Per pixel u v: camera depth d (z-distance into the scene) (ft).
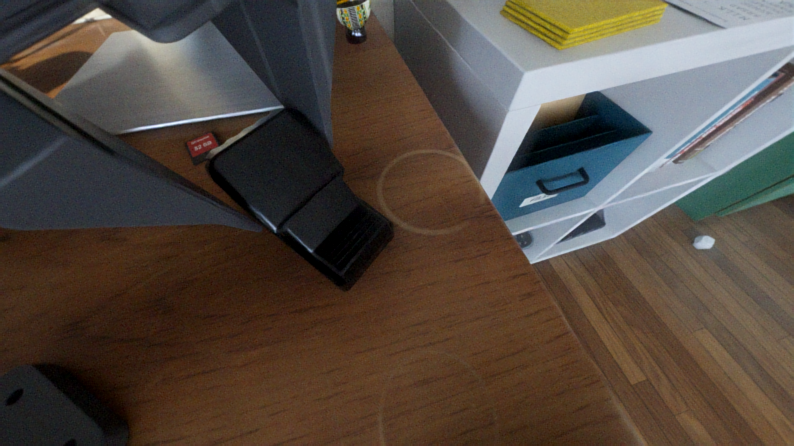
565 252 2.994
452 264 0.460
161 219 0.232
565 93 0.747
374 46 0.914
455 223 0.506
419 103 0.722
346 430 0.340
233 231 0.516
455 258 0.466
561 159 1.298
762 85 1.376
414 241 0.488
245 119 0.713
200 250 0.495
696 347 2.454
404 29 1.410
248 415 0.353
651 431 2.139
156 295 0.450
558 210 1.851
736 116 1.662
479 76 0.838
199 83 0.787
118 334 0.417
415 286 0.441
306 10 0.249
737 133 1.840
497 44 0.724
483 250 0.473
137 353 0.401
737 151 1.864
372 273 0.457
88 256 0.497
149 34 0.167
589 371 0.366
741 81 1.054
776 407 2.192
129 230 0.526
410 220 0.514
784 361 2.367
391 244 0.487
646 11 0.697
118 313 0.435
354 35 0.900
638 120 1.454
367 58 0.870
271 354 0.393
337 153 0.626
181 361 0.392
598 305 2.693
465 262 0.461
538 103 0.749
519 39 0.735
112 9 0.166
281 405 0.358
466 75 0.914
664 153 1.376
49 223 0.164
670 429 2.141
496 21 0.803
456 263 0.461
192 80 0.798
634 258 2.955
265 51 0.319
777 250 2.942
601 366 2.400
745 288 2.729
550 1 0.746
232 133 0.682
